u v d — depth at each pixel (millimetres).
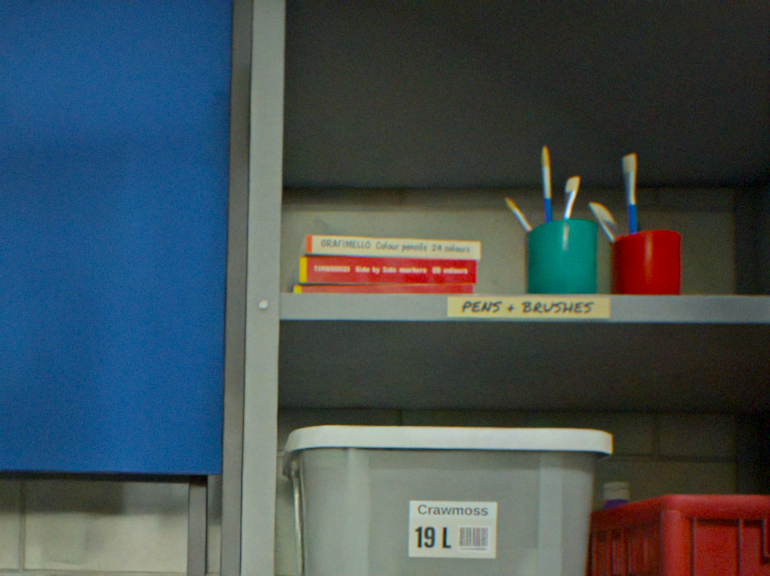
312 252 987
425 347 1022
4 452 1079
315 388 1236
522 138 1225
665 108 1143
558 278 982
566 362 1072
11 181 1096
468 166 1308
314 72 1082
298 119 1190
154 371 1076
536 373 1127
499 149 1256
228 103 1088
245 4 1089
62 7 1105
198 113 1089
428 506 1005
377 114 1173
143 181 1088
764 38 997
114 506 1386
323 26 995
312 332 974
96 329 1082
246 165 1079
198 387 1072
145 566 1378
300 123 1200
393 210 1388
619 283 1030
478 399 1280
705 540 927
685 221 1365
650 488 1347
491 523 1002
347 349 1038
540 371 1117
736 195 1357
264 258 933
